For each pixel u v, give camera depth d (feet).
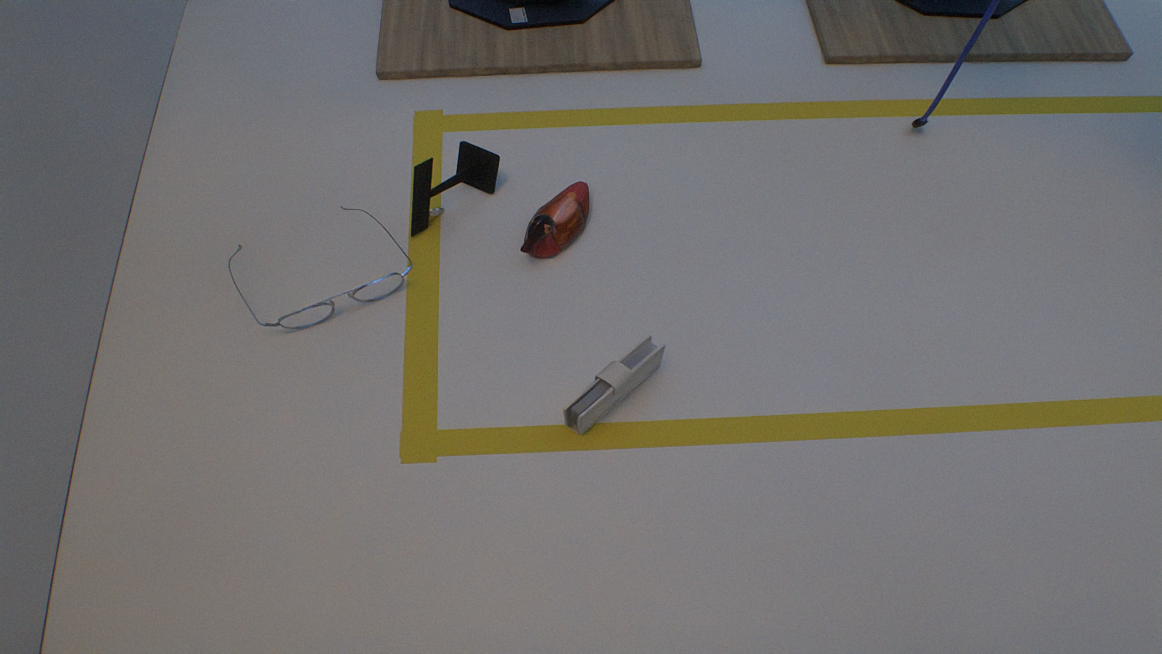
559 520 2.271
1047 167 2.809
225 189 2.814
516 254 2.672
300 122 2.948
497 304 2.588
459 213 2.750
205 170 2.855
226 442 2.389
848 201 2.751
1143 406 2.395
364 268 2.656
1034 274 2.611
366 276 2.642
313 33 3.161
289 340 2.540
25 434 2.158
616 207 2.751
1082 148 2.848
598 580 2.194
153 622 2.153
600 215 2.737
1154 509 2.251
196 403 2.447
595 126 2.915
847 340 2.512
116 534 2.265
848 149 2.853
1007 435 2.362
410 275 2.640
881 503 2.277
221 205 2.783
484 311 2.577
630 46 3.025
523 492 2.309
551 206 2.618
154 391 2.467
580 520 2.270
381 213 2.755
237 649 2.120
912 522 2.251
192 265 2.673
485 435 2.388
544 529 2.260
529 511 2.284
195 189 2.817
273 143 2.905
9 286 2.135
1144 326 2.519
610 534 2.251
